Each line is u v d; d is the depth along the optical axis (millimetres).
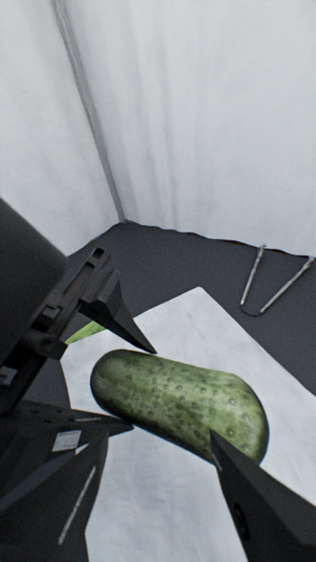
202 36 351
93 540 202
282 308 384
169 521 197
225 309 405
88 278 138
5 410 92
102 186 730
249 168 448
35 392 336
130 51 430
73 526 60
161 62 410
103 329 385
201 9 331
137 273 550
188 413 108
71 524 59
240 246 569
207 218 590
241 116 392
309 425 242
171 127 480
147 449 236
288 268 467
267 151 403
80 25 463
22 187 517
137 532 201
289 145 374
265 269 477
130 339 150
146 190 673
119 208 795
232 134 419
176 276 512
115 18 410
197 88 407
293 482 210
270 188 440
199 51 367
